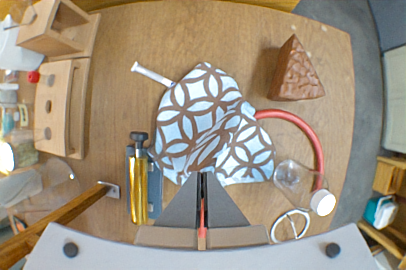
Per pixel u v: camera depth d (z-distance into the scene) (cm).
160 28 29.6
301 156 29.4
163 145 28.0
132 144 31.2
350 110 28.0
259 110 29.4
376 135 108.4
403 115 76.9
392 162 86.8
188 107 27.3
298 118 27.8
